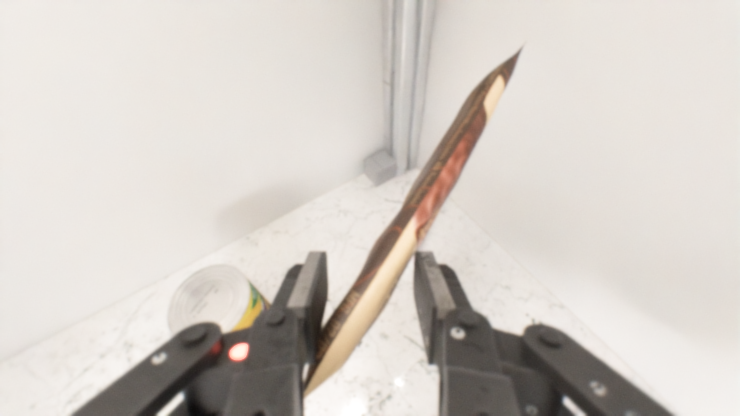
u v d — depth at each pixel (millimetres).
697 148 192
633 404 59
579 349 72
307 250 428
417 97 395
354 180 501
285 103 341
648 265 254
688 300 240
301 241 437
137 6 222
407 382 326
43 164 255
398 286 389
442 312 89
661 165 213
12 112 223
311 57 322
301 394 83
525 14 243
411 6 301
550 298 369
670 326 262
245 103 316
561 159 276
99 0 210
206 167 340
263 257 425
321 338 103
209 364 74
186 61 262
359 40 340
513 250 396
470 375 60
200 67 271
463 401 55
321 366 98
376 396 320
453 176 126
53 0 198
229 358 76
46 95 227
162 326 376
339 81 361
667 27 178
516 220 364
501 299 372
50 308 350
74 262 329
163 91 267
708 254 214
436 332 90
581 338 341
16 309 328
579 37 219
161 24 236
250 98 315
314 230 447
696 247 218
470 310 85
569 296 349
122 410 59
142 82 255
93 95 242
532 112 279
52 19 204
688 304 241
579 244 303
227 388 77
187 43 254
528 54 256
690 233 217
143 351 360
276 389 57
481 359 69
